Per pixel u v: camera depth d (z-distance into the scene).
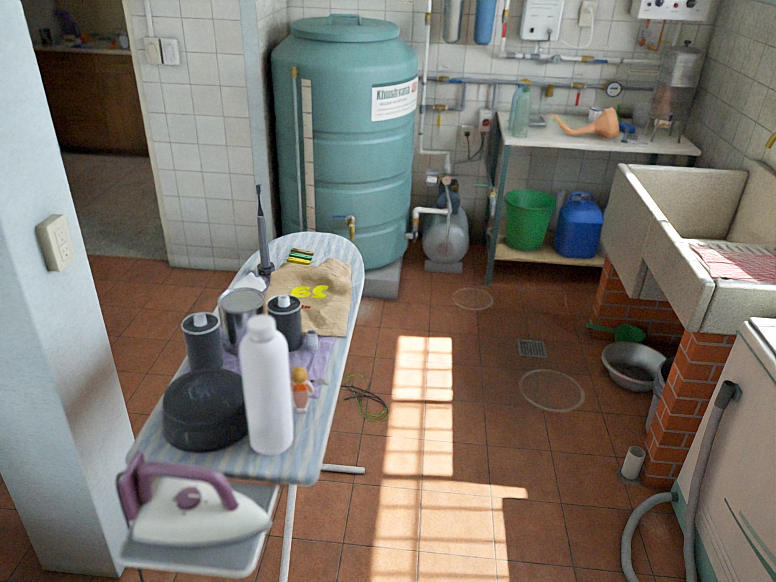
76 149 5.128
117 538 1.808
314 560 1.915
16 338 1.371
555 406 2.568
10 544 1.933
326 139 2.867
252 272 1.721
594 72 3.286
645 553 1.972
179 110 3.008
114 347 2.830
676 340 2.957
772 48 2.552
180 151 3.121
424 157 3.626
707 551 1.834
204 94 2.954
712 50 3.110
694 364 1.907
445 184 3.295
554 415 2.521
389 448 2.335
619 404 2.591
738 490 1.688
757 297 1.753
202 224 3.334
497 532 2.024
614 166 3.544
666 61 2.851
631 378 2.587
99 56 4.642
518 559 1.940
